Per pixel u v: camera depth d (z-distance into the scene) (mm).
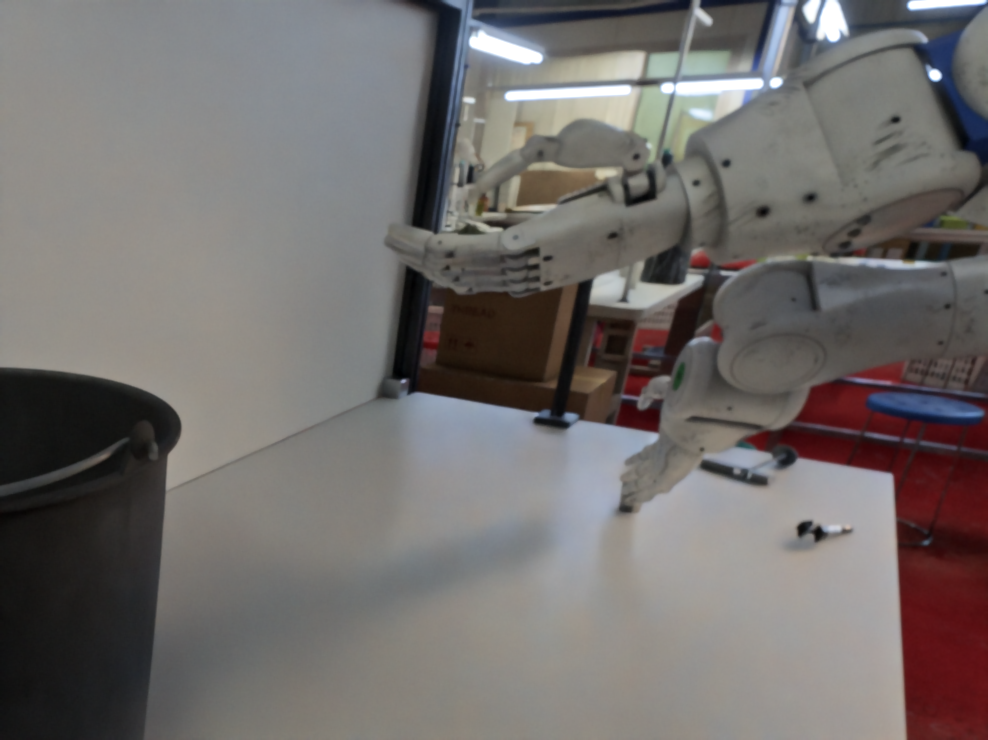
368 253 1381
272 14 1008
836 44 442
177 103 919
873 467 3453
